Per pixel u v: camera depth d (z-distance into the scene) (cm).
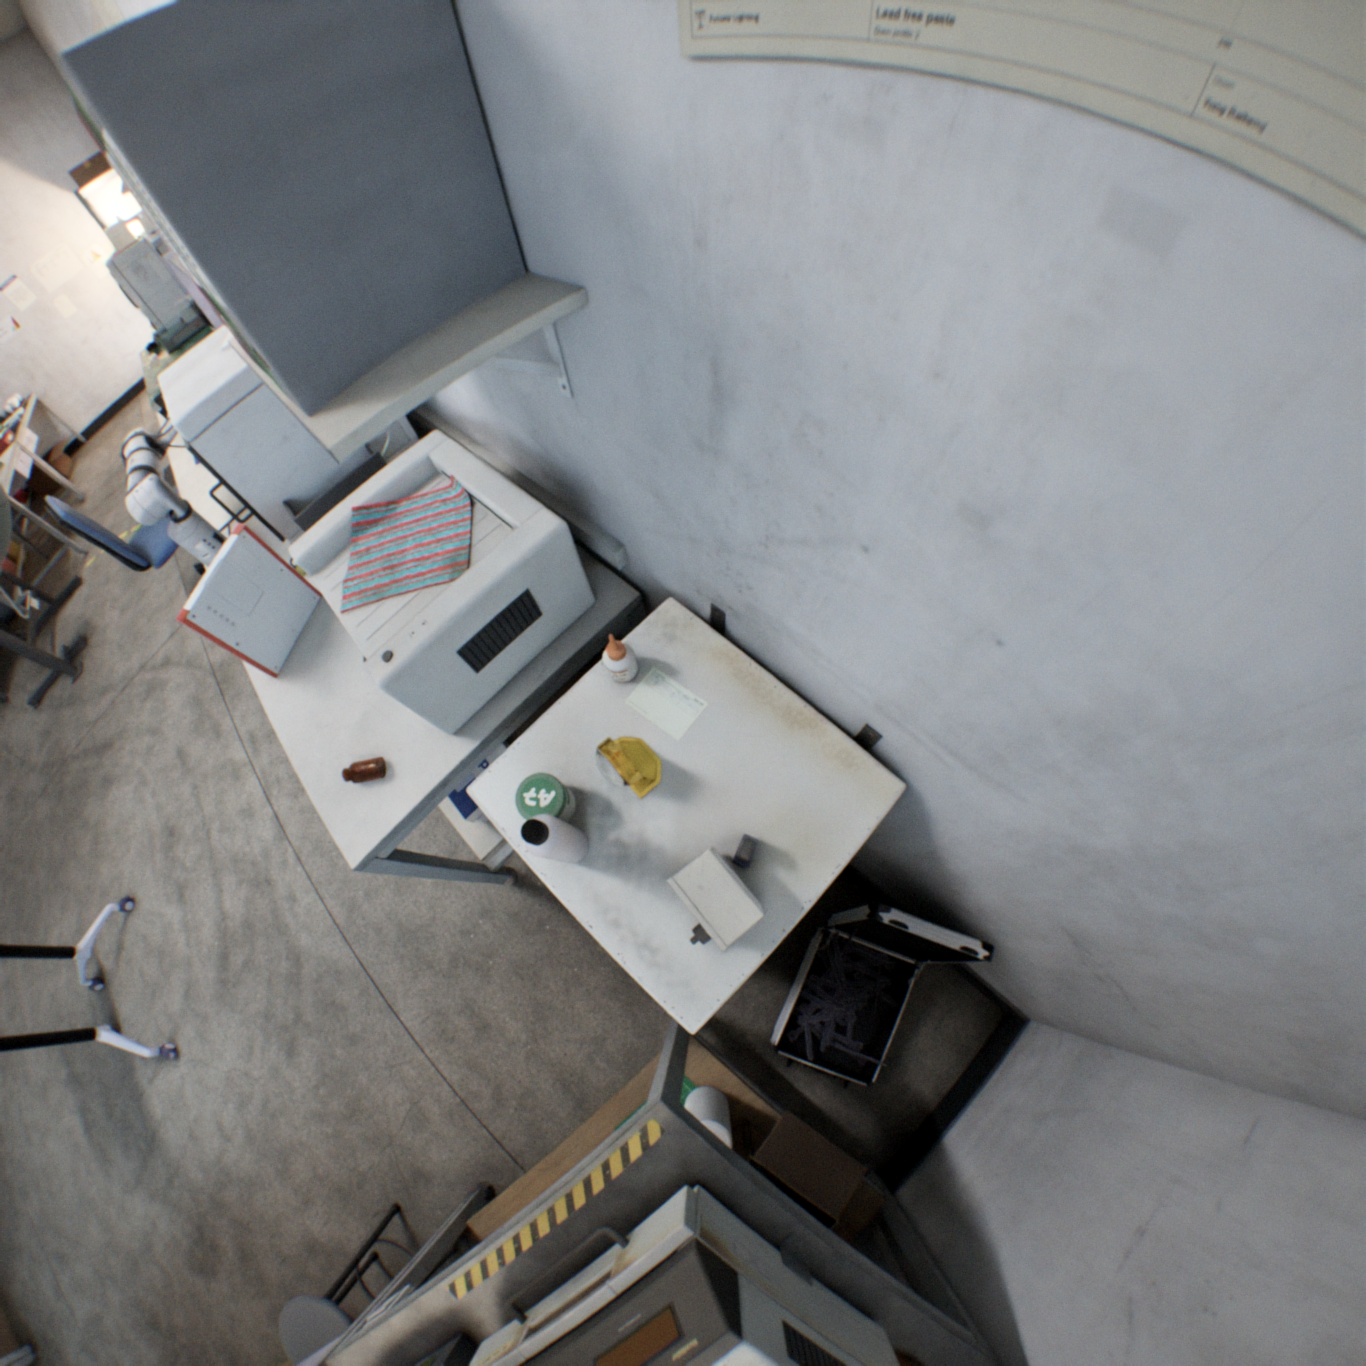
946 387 26.5
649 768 69.3
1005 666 39.9
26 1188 92.8
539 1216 55.6
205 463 72.2
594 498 79.9
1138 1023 61.2
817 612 57.4
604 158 28.1
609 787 70.0
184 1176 105.1
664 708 73.9
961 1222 70.7
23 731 191.3
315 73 19.0
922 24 11.6
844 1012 116.9
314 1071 123.3
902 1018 121.2
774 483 46.2
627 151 26.6
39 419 286.7
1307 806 21.8
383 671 63.8
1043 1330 39.2
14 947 96.2
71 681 199.0
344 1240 100.1
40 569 255.5
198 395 65.9
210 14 12.2
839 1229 72.8
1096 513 24.5
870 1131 109.3
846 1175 80.5
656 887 64.2
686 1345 31.5
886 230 21.3
